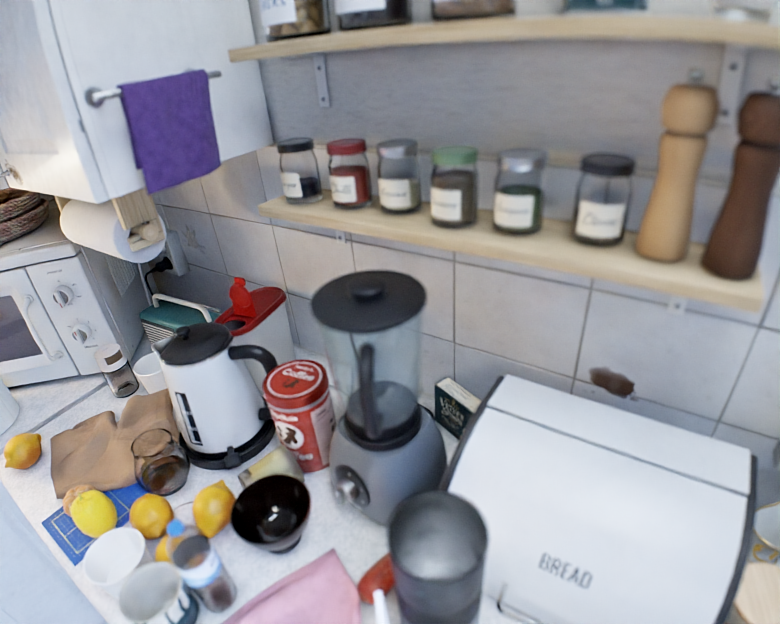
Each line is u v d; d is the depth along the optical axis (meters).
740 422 0.566
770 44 0.295
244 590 0.592
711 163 0.454
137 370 0.959
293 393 0.675
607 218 0.470
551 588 0.498
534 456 0.552
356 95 0.657
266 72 0.726
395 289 0.547
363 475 0.625
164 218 1.133
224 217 0.983
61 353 0.970
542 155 0.488
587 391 0.684
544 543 0.505
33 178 0.664
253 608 0.555
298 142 0.660
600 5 0.364
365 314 0.504
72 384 1.013
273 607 0.557
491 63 0.531
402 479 0.617
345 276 0.590
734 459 0.502
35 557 0.955
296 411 0.675
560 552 0.495
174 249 1.133
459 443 0.584
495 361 0.757
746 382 0.537
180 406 0.728
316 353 1.044
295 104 0.728
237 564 0.626
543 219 0.576
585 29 0.366
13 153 0.671
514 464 0.552
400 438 0.611
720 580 0.418
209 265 1.119
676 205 0.422
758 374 0.523
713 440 0.530
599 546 0.478
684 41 0.411
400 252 0.753
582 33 0.369
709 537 0.441
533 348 0.700
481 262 0.674
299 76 0.695
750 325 0.504
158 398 0.929
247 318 0.885
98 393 0.979
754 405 0.544
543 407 0.607
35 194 0.950
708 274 0.428
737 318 0.508
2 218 0.887
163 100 0.548
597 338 0.630
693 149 0.390
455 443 0.789
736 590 0.405
